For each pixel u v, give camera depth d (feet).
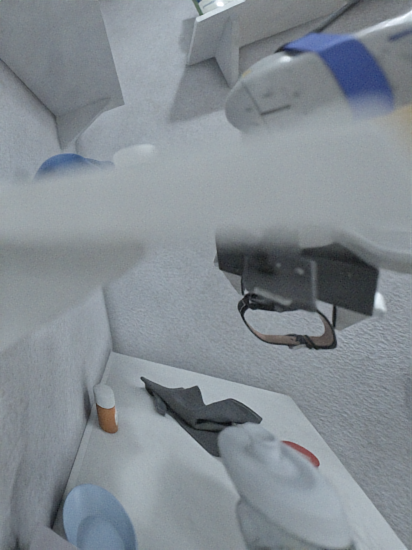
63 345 1.552
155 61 3.012
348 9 0.616
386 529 0.963
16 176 1.556
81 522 1.036
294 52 0.655
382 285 1.658
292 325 1.854
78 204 0.183
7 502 0.866
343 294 0.729
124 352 2.473
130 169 0.166
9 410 0.987
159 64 2.972
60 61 1.863
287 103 0.580
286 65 0.576
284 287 0.620
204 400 1.697
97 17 1.486
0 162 1.419
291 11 2.092
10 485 0.896
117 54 3.367
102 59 1.870
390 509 1.458
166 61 2.929
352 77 0.504
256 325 1.967
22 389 1.091
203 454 1.312
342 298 0.736
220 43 2.404
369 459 1.536
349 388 1.640
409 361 1.534
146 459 1.304
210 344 2.103
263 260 0.624
